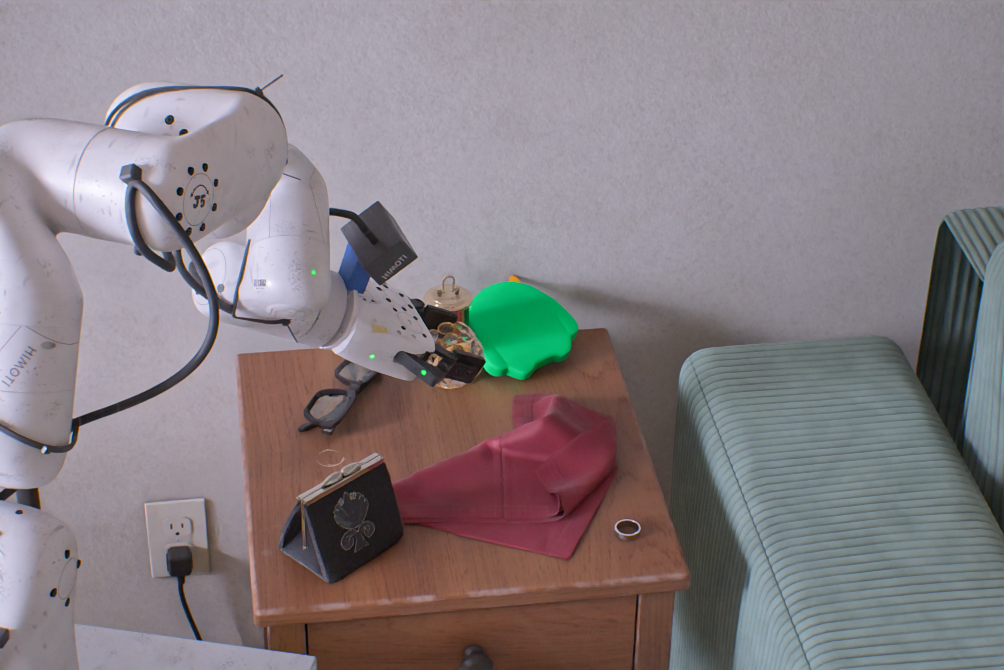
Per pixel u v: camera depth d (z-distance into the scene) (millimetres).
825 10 2277
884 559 2057
